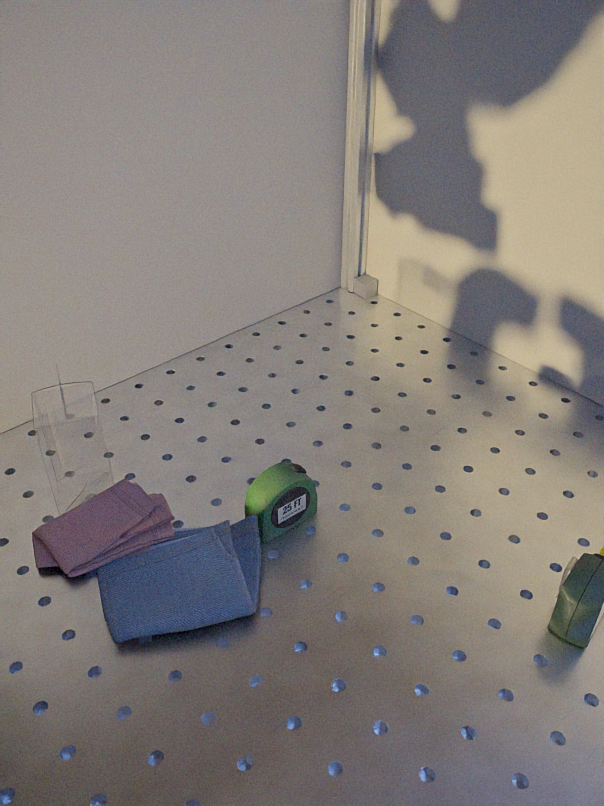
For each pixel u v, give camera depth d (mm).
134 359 987
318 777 559
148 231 907
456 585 707
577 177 838
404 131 1006
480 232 977
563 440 883
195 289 1002
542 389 969
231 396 960
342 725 593
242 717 599
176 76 836
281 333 1089
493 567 725
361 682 624
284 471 739
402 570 722
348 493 811
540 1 788
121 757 572
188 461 856
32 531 767
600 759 569
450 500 801
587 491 812
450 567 725
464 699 610
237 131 927
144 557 727
